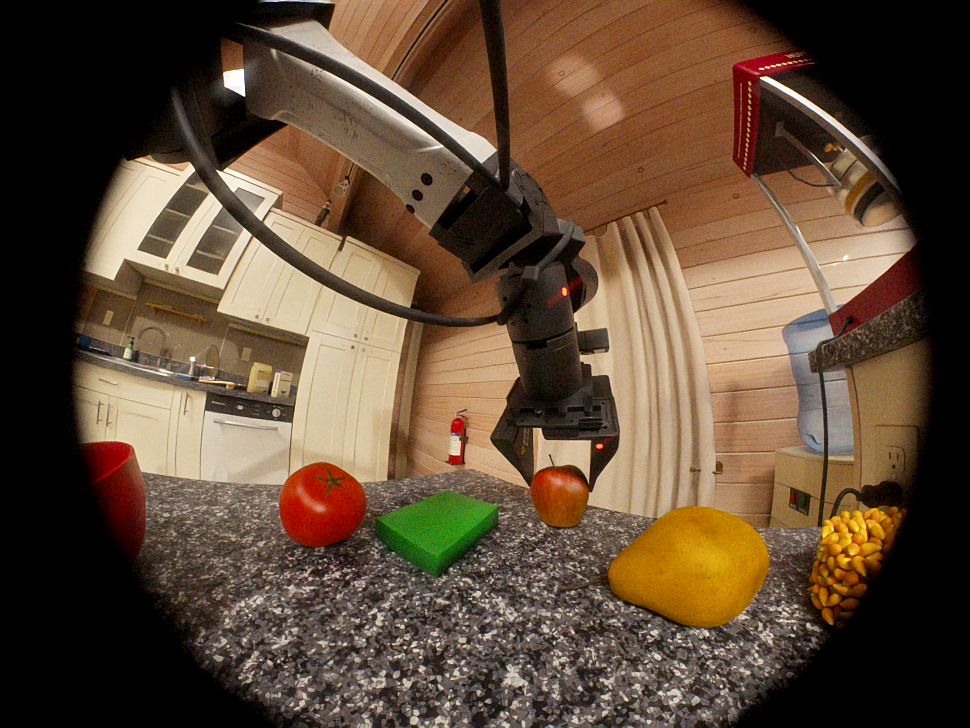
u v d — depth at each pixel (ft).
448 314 6.975
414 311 0.298
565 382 0.517
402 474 6.761
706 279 2.206
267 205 3.232
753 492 1.341
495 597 0.267
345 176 3.462
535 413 0.523
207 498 0.227
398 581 0.270
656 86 1.449
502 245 0.458
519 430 0.627
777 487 0.991
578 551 0.407
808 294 1.181
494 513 0.543
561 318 0.460
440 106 2.713
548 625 0.202
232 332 3.377
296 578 0.188
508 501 0.727
